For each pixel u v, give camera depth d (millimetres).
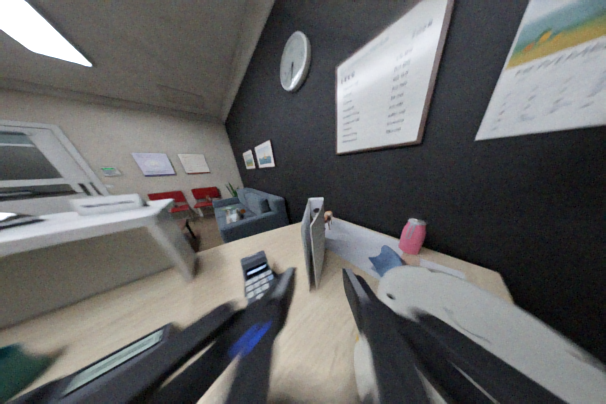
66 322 322
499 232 386
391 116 481
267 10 783
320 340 263
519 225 356
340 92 596
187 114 2147
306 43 633
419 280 166
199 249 1488
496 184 363
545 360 96
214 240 1668
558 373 90
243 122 1719
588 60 240
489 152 355
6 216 292
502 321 120
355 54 505
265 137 1366
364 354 210
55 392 197
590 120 253
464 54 337
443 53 361
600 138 254
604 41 227
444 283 160
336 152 720
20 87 1316
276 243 616
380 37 435
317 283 375
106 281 402
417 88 408
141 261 440
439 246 510
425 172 471
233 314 53
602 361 327
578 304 327
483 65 322
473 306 134
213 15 837
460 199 426
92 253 372
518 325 117
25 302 326
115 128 1741
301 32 635
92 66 1129
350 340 260
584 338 336
